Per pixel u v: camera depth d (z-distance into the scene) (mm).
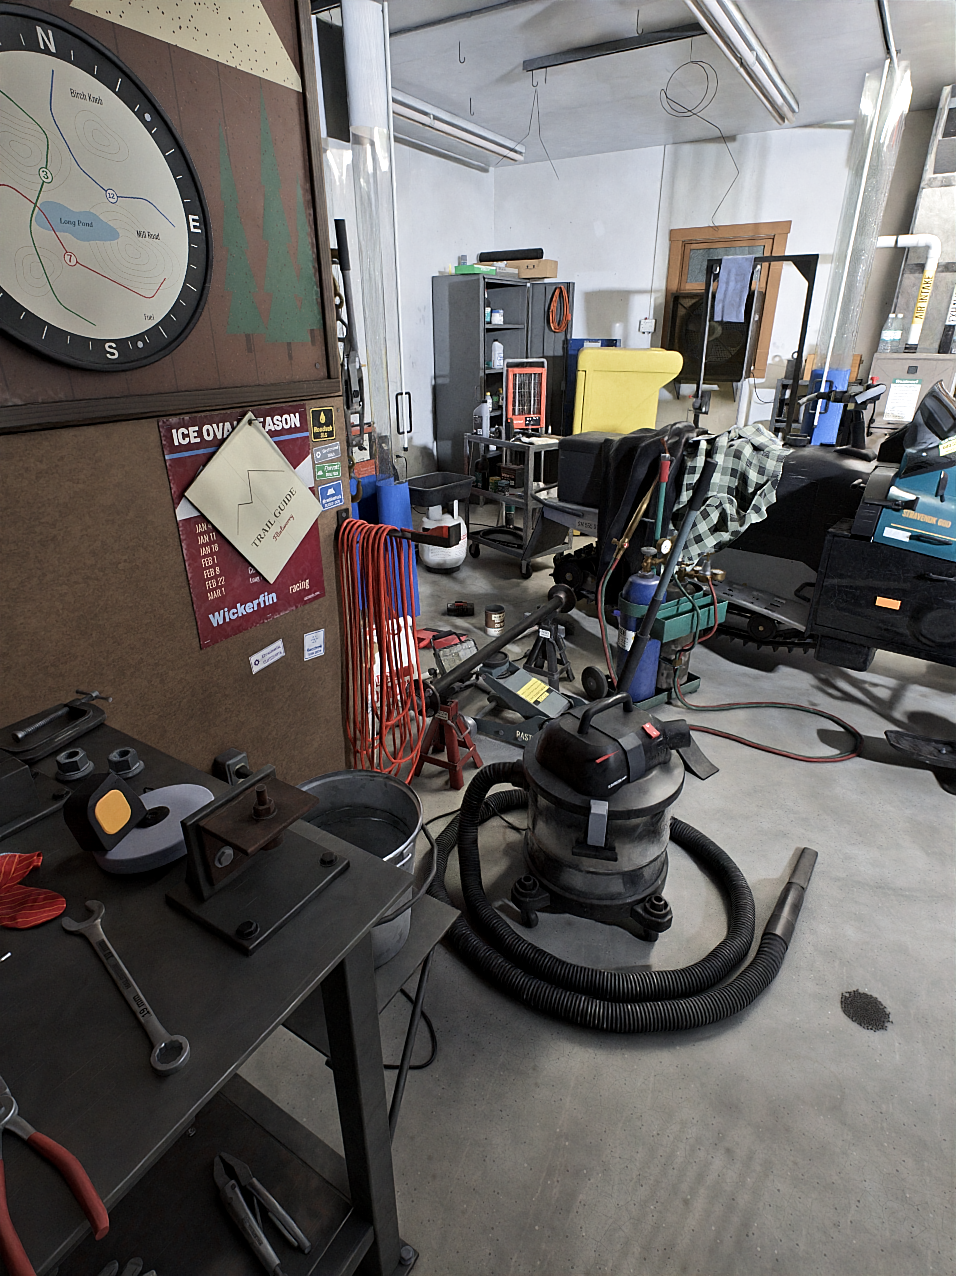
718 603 2689
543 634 2887
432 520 4183
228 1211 1014
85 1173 502
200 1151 1100
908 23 3093
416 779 2341
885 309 4773
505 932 1678
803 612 2784
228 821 702
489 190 5880
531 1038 1486
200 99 1161
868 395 2269
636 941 1722
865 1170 1253
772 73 3575
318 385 1512
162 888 769
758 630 3043
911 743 2333
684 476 2954
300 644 1672
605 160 5383
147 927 719
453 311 5460
